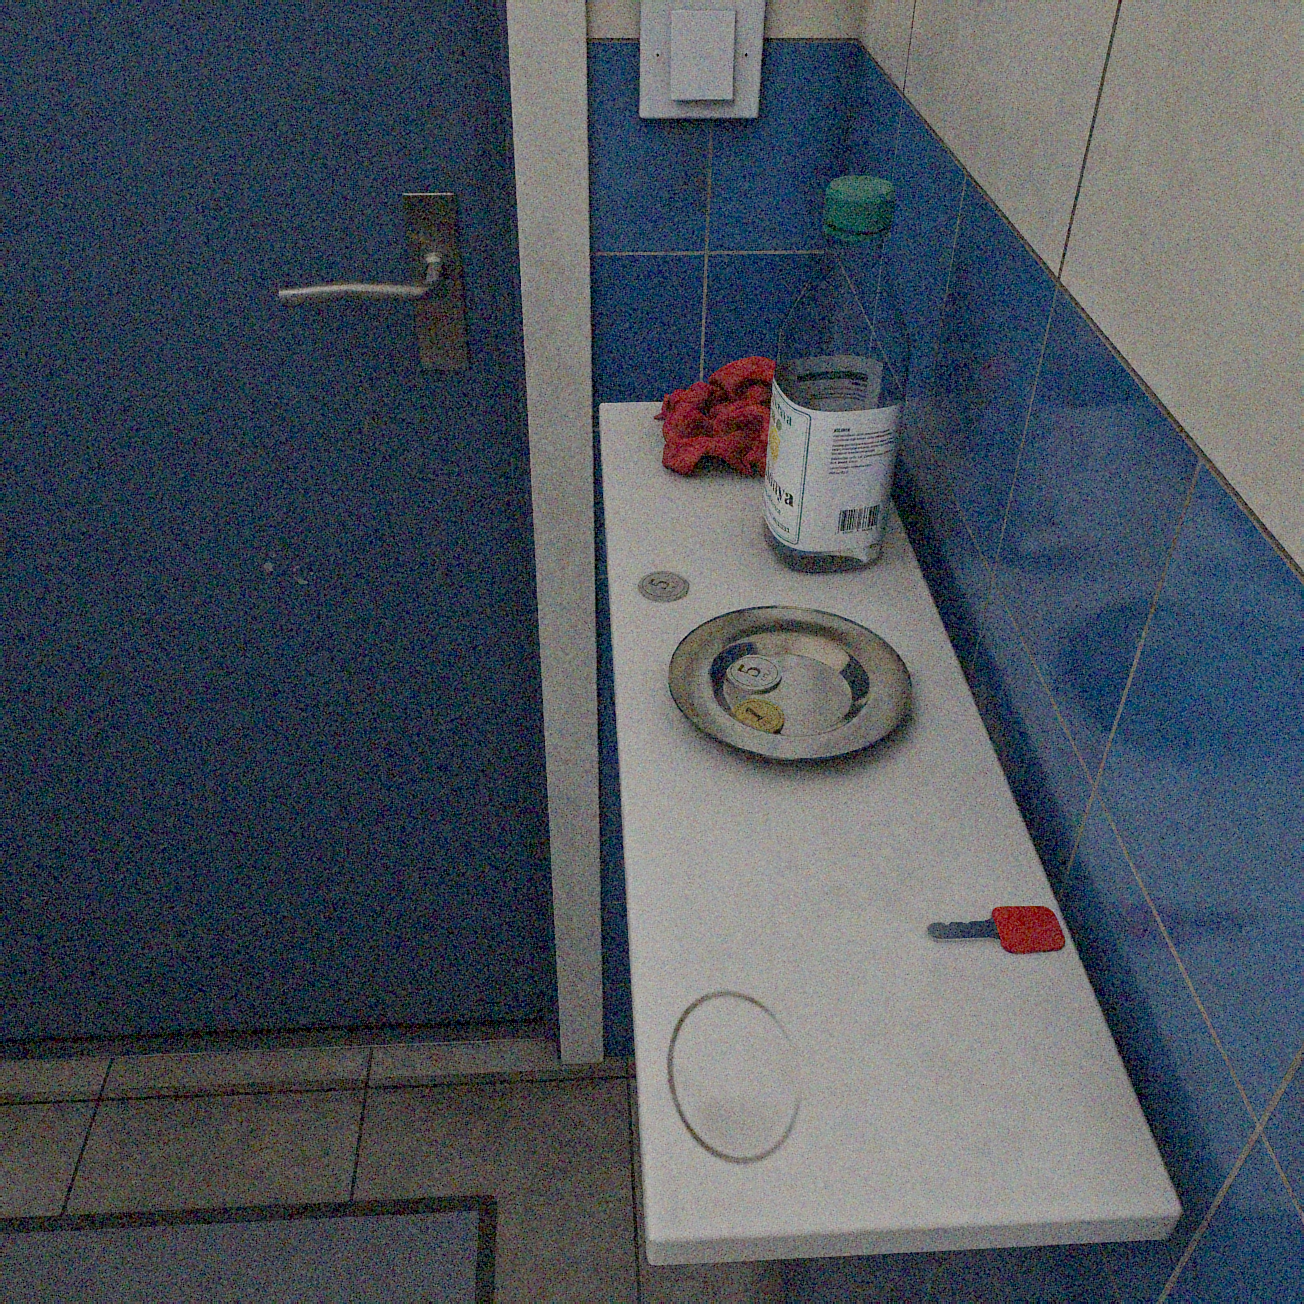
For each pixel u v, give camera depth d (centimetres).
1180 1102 43.5
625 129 90.6
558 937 144.7
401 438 111.3
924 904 51.8
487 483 114.6
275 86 92.8
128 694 127.4
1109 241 47.4
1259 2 36.8
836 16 86.8
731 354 102.0
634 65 88.0
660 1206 41.4
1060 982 48.7
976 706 61.9
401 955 155.2
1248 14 37.4
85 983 155.1
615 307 98.9
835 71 89.0
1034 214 55.0
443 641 125.5
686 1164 42.6
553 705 123.0
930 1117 44.1
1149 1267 46.3
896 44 77.3
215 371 106.4
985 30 60.8
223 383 107.1
